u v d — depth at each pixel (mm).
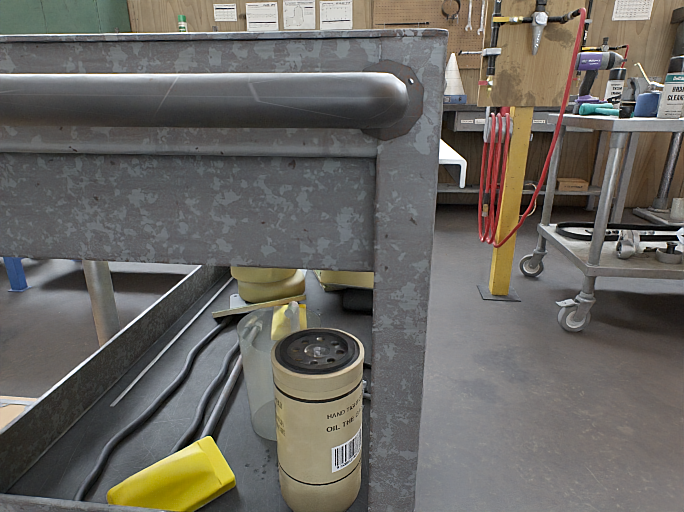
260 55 271
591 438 1258
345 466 451
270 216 351
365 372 744
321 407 416
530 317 1961
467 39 3642
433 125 270
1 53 290
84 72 287
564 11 1728
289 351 447
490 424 1311
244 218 354
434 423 1315
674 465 1167
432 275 2436
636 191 3901
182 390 699
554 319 1943
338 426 429
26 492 519
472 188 3719
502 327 1874
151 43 276
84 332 1838
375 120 195
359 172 331
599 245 1704
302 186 340
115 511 415
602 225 1678
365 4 3669
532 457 1191
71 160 355
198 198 353
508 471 1145
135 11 3901
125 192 359
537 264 2371
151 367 759
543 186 3800
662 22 3471
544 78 1812
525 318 1952
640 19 3479
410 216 290
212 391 687
